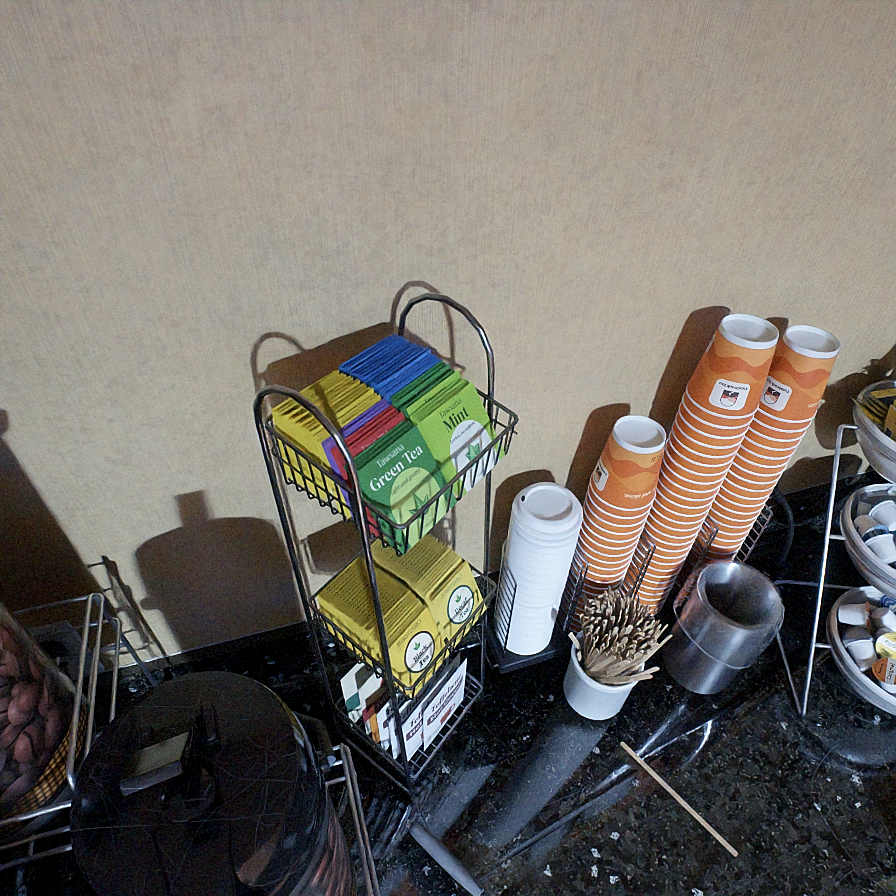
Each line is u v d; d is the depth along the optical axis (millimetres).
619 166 519
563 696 849
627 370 693
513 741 801
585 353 655
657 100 490
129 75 371
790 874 691
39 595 637
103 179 404
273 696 409
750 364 600
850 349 804
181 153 409
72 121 377
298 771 377
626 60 461
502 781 764
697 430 666
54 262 428
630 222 561
